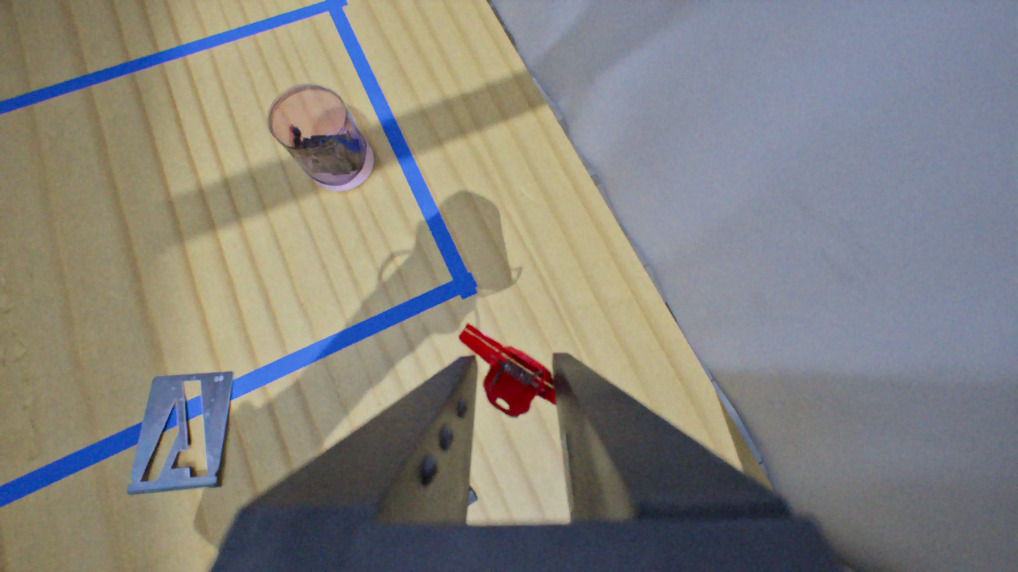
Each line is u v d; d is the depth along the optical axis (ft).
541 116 1.356
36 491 0.980
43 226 1.158
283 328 1.119
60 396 1.040
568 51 1.137
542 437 1.081
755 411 1.034
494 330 1.151
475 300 1.172
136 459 0.993
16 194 1.179
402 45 1.403
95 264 1.137
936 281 0.505
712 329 1.027
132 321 1.101
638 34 0.828
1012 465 0.525
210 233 1.180
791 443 0.949
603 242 1.245
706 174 0.818
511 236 1.232
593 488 0.209
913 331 0.560
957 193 0.454
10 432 1.011
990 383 0.501
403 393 1.091
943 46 0.417
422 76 1.372
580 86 1.147
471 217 1.242
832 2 0.483
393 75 1.367
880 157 0.515
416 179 1.265
